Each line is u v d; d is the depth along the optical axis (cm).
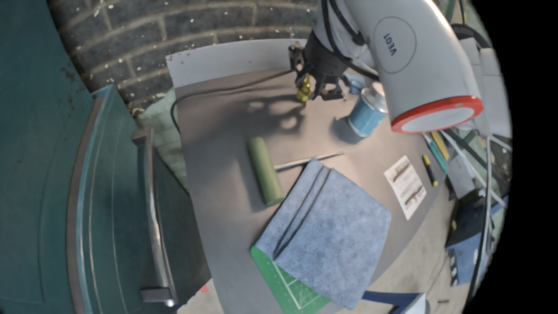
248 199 22.7
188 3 24.7
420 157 24.5
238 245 19.2
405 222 17.4
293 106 33.4
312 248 16.7
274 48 37.0
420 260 60.6
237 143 28.2
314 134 28.9
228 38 34.0
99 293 10.3
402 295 14.8
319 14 13.1
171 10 24.9
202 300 74.8
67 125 18.4
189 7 25.7
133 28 24.6
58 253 10.1
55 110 15.4
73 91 20.2
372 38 6.8
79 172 18.4
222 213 21.7
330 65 18.0
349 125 30.2
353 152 26.4
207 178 24.7
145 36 27.1
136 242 23.9
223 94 36.0
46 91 13.1
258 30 34.1
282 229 19.1
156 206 27.0
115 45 25.6
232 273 17.2
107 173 22.4
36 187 10.1
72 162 18.6
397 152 25.8
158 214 26.4
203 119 31.7
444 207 78.3
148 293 17.7
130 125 36.5
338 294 12.7
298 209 20.5
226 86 37.8
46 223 10.1
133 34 25.6
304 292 14.8
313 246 16.8
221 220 21.1
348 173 24.1
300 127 30.0
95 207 16.9
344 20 9.8
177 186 71.5
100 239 15.4
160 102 42.6
